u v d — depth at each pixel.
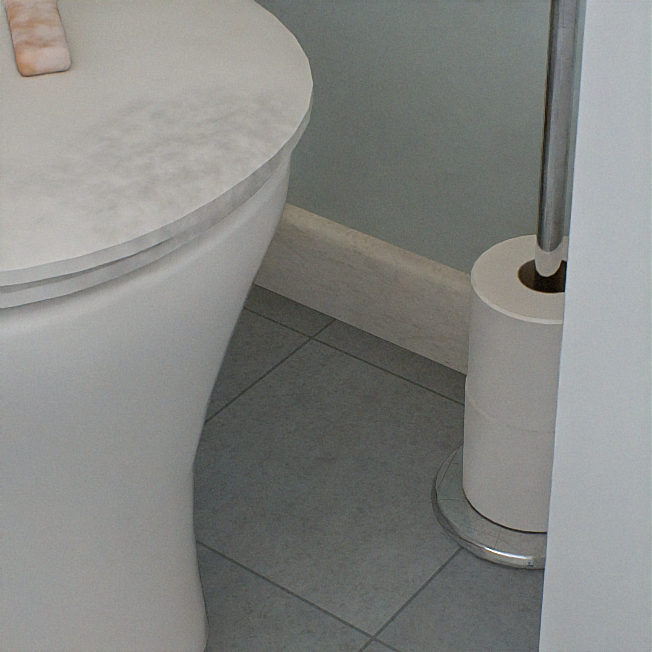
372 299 1.388
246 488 1.254
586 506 0.901
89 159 0.783
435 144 1.274
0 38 0.890
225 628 1.137
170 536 1.014
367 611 1.147
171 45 0.879
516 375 1.105
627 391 0.839
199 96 0.833
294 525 1.220
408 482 1.255
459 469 1.246
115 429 0.866
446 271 1.327
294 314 1.438
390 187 1.329
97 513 0.925
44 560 0.938
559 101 1.020
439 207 1.305
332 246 1.386
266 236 0.867
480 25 1.187
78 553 0.946
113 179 0.770
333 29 1.281
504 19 1.171
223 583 1.173
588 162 0.781
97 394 0.824
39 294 0.751
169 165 0.780
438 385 1.351
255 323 1.428
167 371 0.861
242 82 0.846
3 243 0.732
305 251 1.412
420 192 1.310
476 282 1.109
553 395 1.107
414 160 1.297
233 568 1.185
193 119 0.814
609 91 0.752
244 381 1.362
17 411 0.806
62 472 0.872
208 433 1.309
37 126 0.809
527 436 1.133
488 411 1.141
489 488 1.181
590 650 0.961
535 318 1.074
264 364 1.380
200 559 1.193
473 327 1.124
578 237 0.808
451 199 1.293
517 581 1.166
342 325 1.422
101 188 0.764
